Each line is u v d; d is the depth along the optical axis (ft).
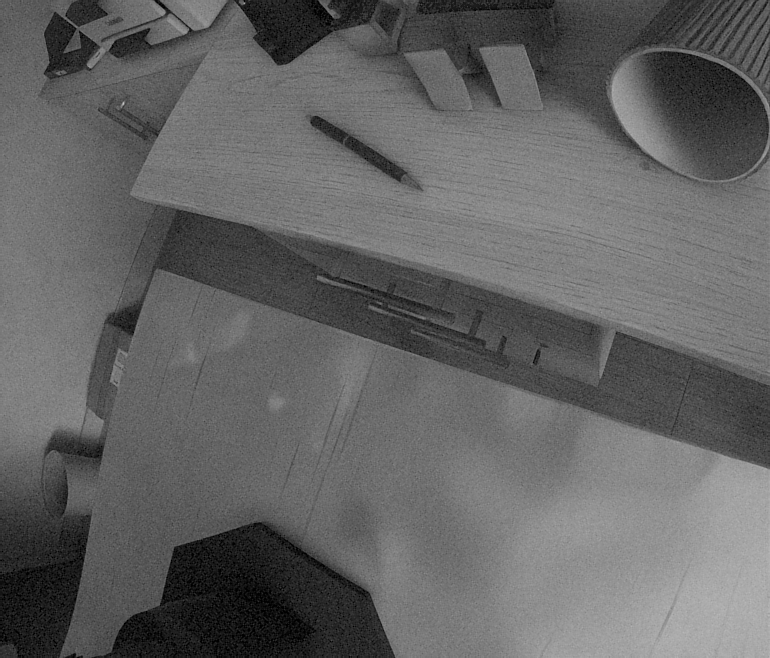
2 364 3.816
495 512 0.748
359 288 1.689
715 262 0.780
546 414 0.751
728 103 0.787
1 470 3.999
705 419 2.641
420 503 0.804
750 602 0.534
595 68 0.972
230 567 0.903
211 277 4.772
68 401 4.664
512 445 0.763
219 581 0.908
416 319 2.034
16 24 3.099
